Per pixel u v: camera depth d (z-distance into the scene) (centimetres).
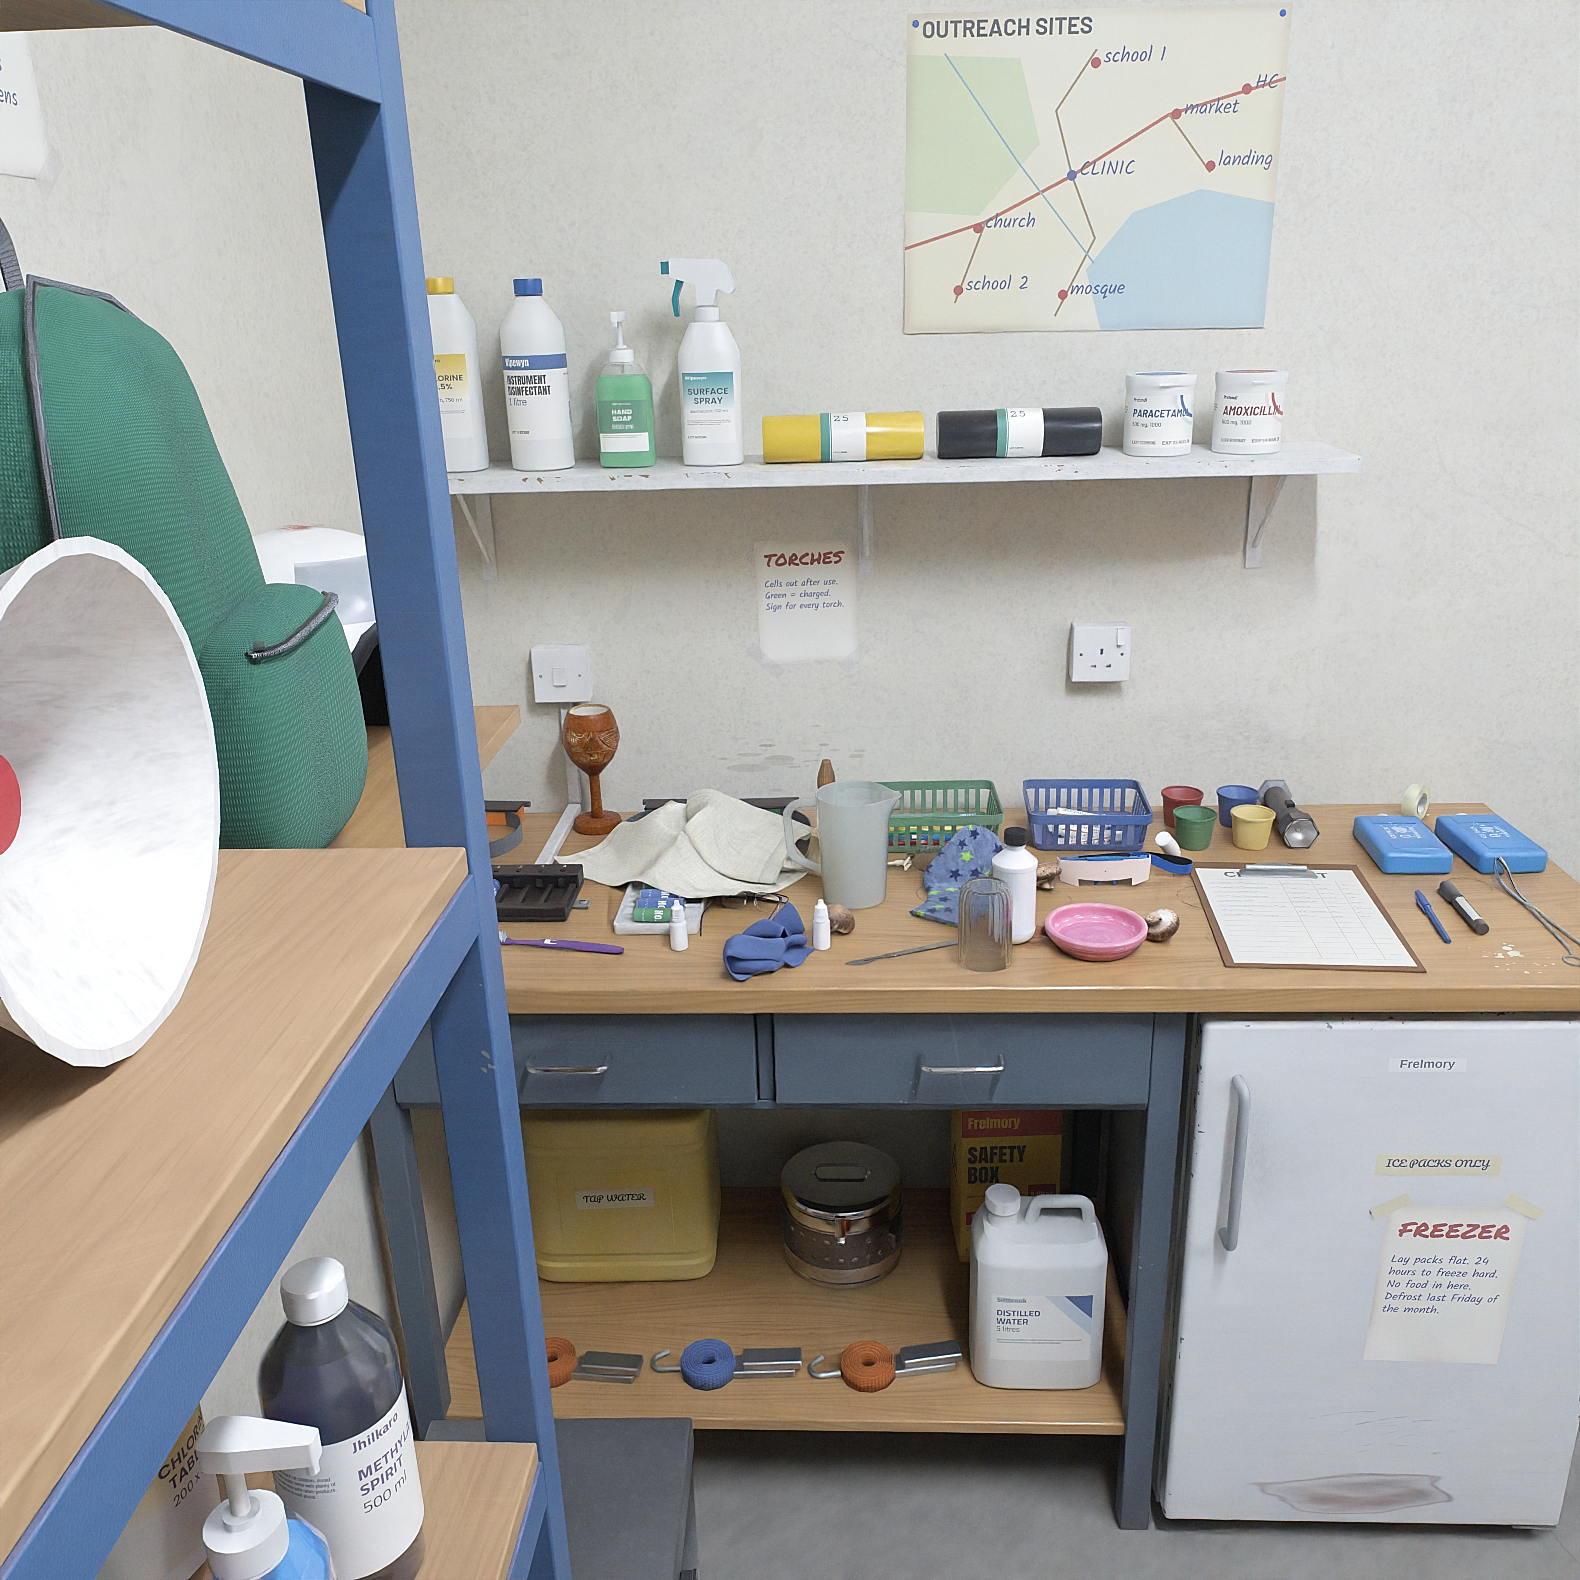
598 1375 199.5
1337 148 186.3
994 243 192.2
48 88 115.3
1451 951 168.6
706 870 191.3
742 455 192.7
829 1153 225.6
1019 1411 192.4
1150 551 205.8
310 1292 70.3
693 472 186.2
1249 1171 171.5
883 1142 243.2
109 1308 40.0
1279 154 186.9
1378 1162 170.1
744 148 189.8
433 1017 76.6
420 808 72.3
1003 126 187.2
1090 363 197.2
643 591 211.6
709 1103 174.7
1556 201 187.2
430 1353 189.9
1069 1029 167.2
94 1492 37.3
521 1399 85.6
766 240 193.6
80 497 83.1
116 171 125.6
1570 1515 195.1
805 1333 207.9
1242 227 190.0
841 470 184.3
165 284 134.2
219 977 59.5
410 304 64.3
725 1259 224.3
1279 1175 171.4
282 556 121.9
